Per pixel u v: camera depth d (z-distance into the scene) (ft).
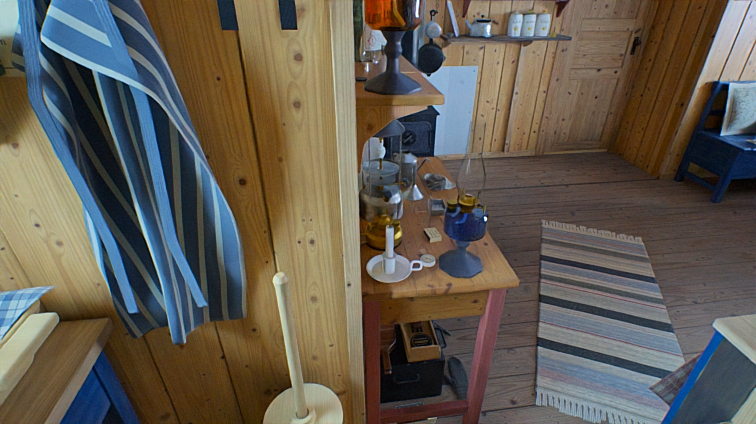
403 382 4.909
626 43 11.346
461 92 11.212
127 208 2.553
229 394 3.604
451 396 5.307
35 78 1.837
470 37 10.011
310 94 2.379
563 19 10.618
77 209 2.531
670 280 7.408
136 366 3.256
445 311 3.750
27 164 2.342
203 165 2.243
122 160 2.212
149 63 1.920
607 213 9.513
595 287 7.185
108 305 2.919
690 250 8.240
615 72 11.686
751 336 2.577
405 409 4.508
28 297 2.453
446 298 3.667
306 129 2.482
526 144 12.410
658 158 11.137
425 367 4.973
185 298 2.832
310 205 2.752
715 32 9.258
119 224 2.580
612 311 6.668
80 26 1.803
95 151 2.328
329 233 2.888
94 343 2.647
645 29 11.131
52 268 2.703
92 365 2.606
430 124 8.266
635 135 11.919
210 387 3.505
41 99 1.870
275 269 3.009
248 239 2.813
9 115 2.198
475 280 3.531
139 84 1.900
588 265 7.736
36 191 2.428
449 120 11.577
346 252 2.962
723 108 10.312
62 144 1.982
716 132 10.178
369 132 2.807
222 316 3.090
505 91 11.435
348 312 3.265
